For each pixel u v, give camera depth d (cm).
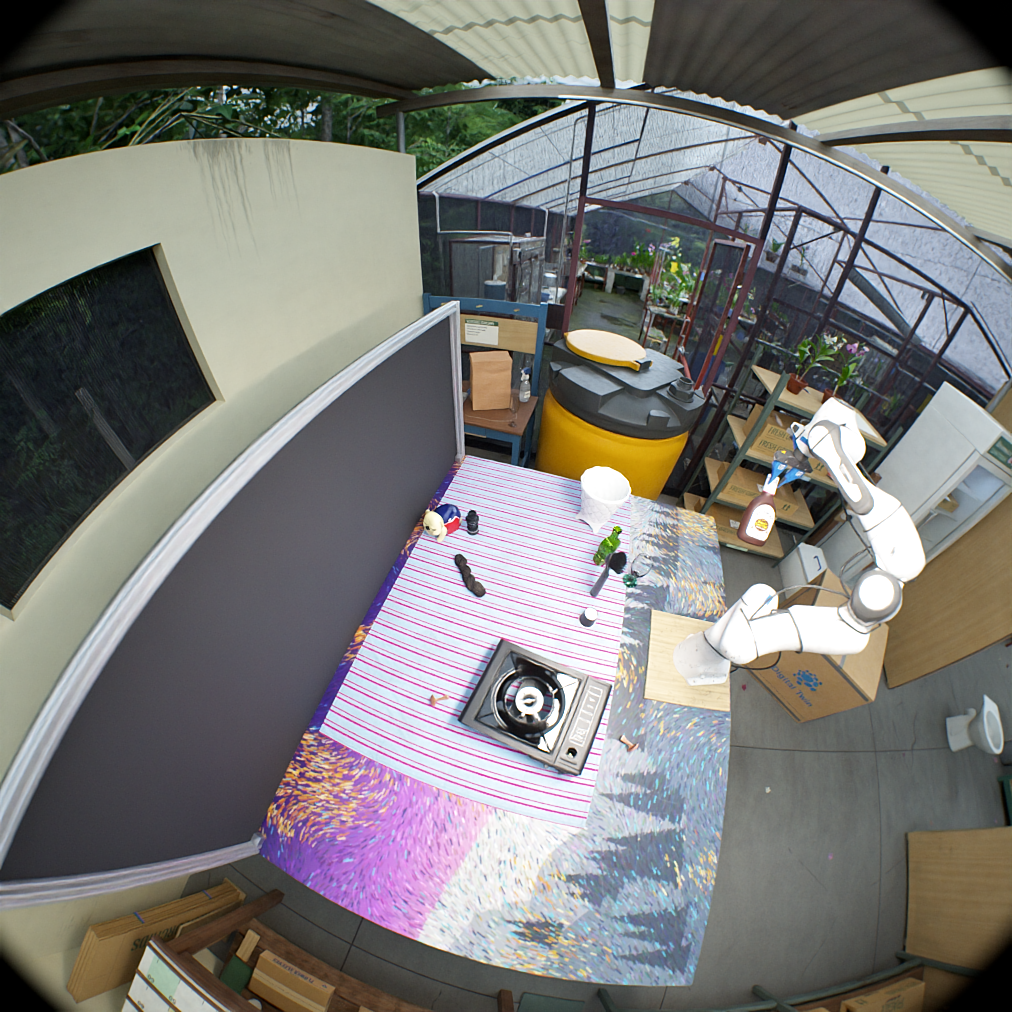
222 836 41.8
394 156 118.1
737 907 74.3
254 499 51.6
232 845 44.1
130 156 29.1
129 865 18.9
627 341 186.6
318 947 64.3
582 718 77.9
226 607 48.2
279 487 57.4
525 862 57.1
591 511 123.4
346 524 83.9
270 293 96.6
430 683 91.0
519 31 47.9
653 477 180.2
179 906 44.6
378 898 47.8
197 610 41.7
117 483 65.6
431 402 115.9
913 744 104.0
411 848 58.4
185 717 38.1
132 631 29.6
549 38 51.9
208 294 73.1
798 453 72.2
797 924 57.2
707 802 64.0
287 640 66.9
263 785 58.1
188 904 48.4
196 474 90.7
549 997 55.0
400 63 67.2
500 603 110.2
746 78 46.8
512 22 42.6
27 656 34.1
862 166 57.5
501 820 65.1
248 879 80.1
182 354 77.0
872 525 45.9
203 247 63.7
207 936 35.5
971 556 96.2
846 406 55.0
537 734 75.3
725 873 88.9
